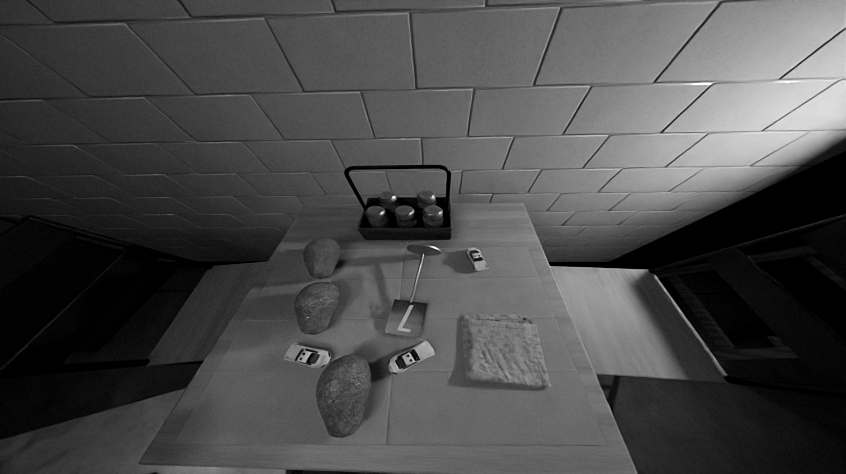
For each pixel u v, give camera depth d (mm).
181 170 548
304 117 414
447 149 478
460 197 637
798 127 420
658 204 657
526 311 360
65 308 462
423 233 446
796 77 342
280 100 385
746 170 525
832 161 496
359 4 274
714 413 778
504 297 378
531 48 313
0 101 393
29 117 421
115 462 323
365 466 245
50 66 341
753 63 326
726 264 534
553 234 847
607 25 289
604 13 279
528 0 269
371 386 295
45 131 449
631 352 548
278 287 403
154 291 1170
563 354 315
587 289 668
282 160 514
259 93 376
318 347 331
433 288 393
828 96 368
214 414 279
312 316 316
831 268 631
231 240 935
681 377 510
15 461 326
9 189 628
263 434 265
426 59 326
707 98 373
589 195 621
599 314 615
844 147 461
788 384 423
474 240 469
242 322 361
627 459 243
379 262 435
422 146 472
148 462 252
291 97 380
